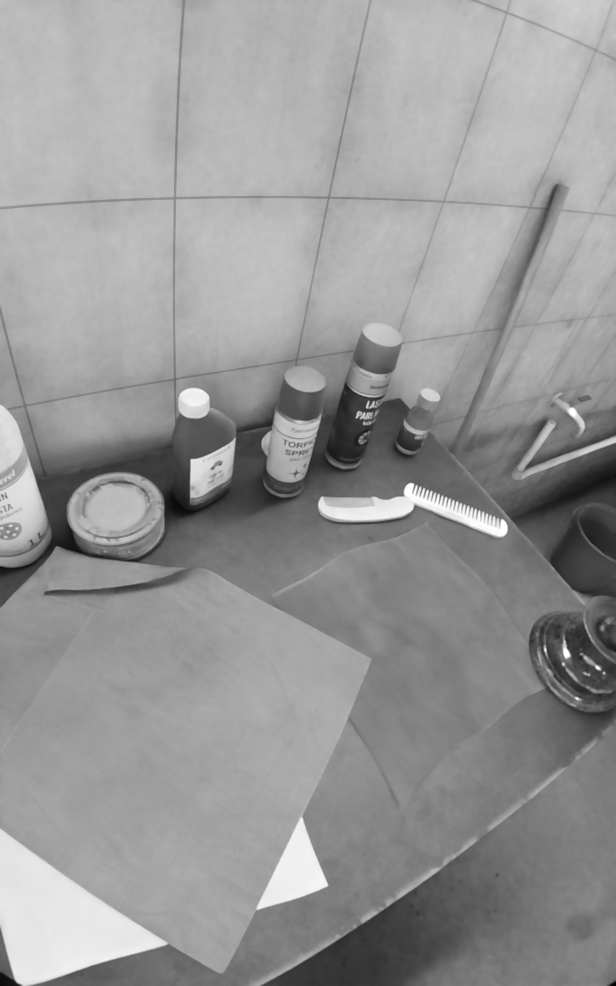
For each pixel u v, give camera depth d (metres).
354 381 0.706
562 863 1.221
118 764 0.478
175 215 0.543
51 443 0.682
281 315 0.720
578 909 1.141
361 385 0.702
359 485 0.805
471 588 0.708
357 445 0.786
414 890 1.135
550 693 0.620
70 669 0.530
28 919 0.370
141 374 0.676
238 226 0.589
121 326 0.610
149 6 0.383
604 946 1.071
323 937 0.410
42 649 0.537
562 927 1.107
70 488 0.694
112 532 0.610
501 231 0.808
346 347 0.834
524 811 1.305
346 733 0.544
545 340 1.137
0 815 0.422
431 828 0.491
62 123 0.422
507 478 1.674
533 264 0.865
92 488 0.642
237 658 0.577
